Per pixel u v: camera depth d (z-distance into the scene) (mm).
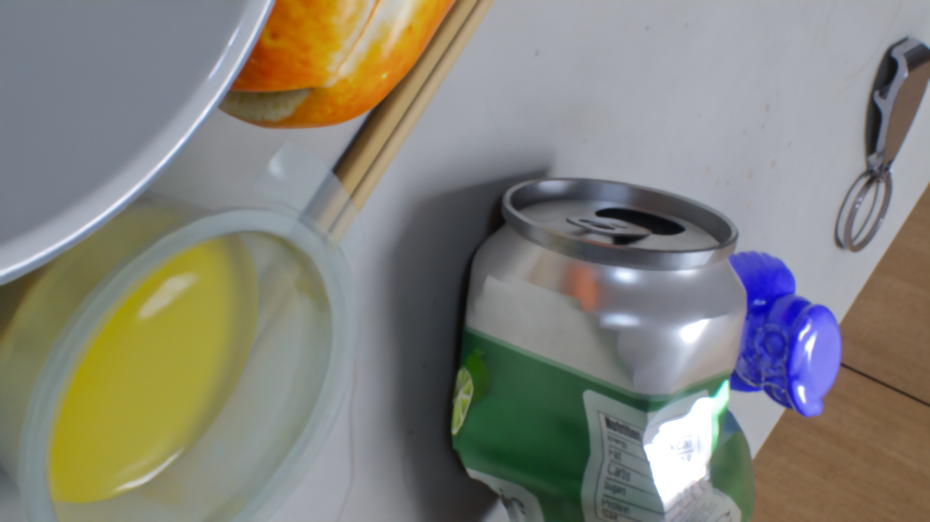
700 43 412
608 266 324
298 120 235
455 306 368
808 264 536
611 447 343
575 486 353
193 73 144
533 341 340
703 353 331
